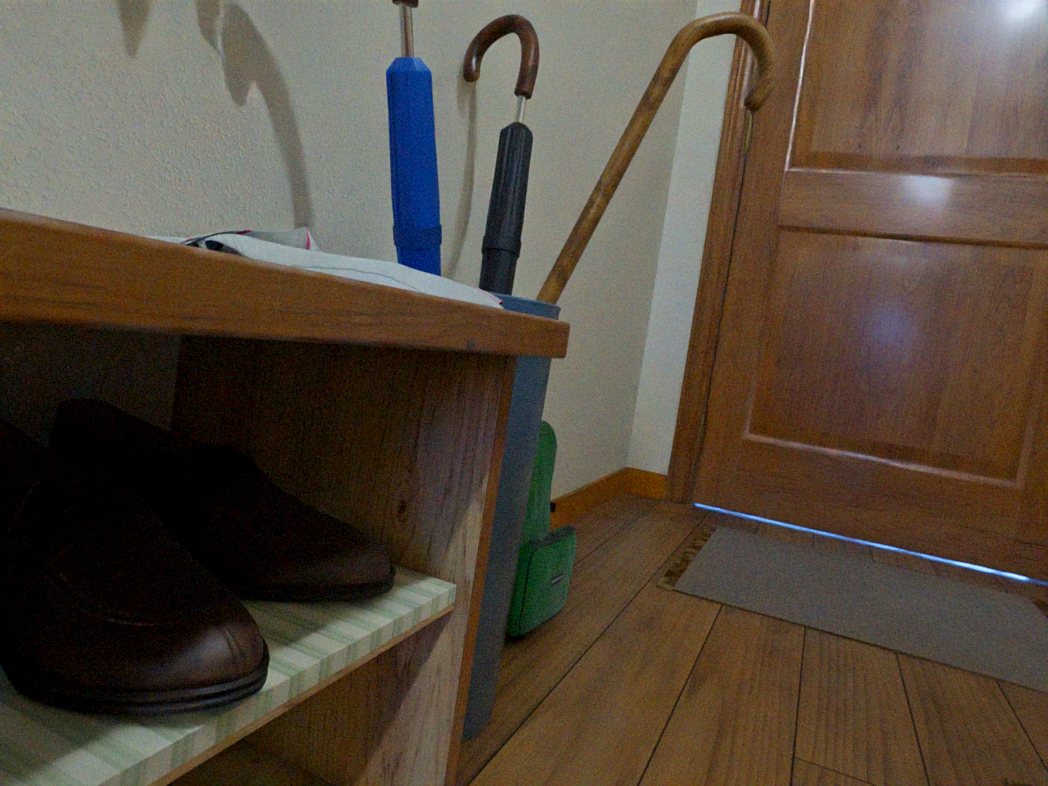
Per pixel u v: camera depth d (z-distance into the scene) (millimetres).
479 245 1089
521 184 860
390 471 510
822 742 836
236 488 449
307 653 358
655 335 2129
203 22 586
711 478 2058
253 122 651
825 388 1938
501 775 689
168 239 458
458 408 488
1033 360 1747
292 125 697
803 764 783
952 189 1815
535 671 916
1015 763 851
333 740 529
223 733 297
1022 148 1756
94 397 550
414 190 659
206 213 620
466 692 499
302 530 434
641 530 1711
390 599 442
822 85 1949
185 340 597
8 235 152
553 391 1482
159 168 571
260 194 673
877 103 1891
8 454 439
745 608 1250
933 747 861
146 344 585
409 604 439
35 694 284
